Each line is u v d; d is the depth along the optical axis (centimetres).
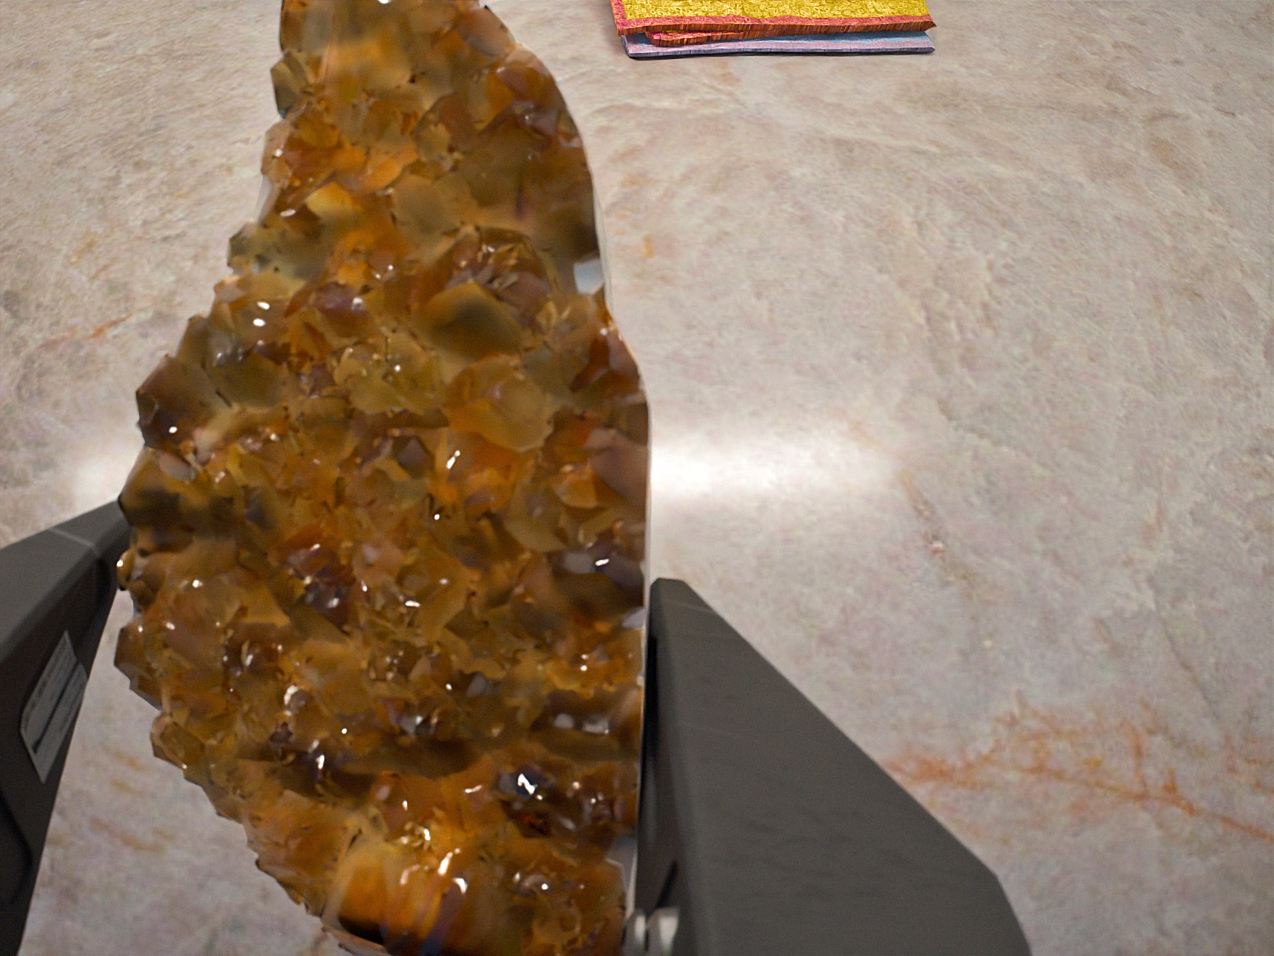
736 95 37.5
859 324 32.9
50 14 38.4
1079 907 24.5
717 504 29.5
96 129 34.9
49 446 28.5
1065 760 26.5
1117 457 31.4
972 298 33.9
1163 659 28.1
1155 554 29.8
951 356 32.6
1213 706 27.5
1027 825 25.6
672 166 35.5
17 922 7.9
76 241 32.3
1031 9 42.8
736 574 28.5
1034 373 32.6
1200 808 25.9
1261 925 24.2
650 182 35.0
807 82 38.3
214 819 24.1
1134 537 30.0
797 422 31.0
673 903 7.9
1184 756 26.7
